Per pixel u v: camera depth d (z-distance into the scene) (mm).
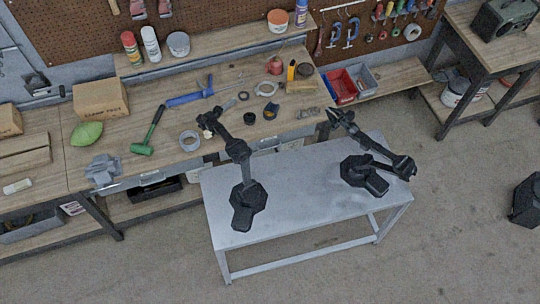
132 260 2878
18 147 2209
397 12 2649
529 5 2587
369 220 2920
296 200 2246
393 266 2887
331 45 2687
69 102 2407
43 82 2163
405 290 2807
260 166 2346
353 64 3073
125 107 2305
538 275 2872
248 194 2161
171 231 2986
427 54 3295
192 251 2916
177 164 2295
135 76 2418
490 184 3215
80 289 2777
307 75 2502
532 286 2834
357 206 2234
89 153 2241
